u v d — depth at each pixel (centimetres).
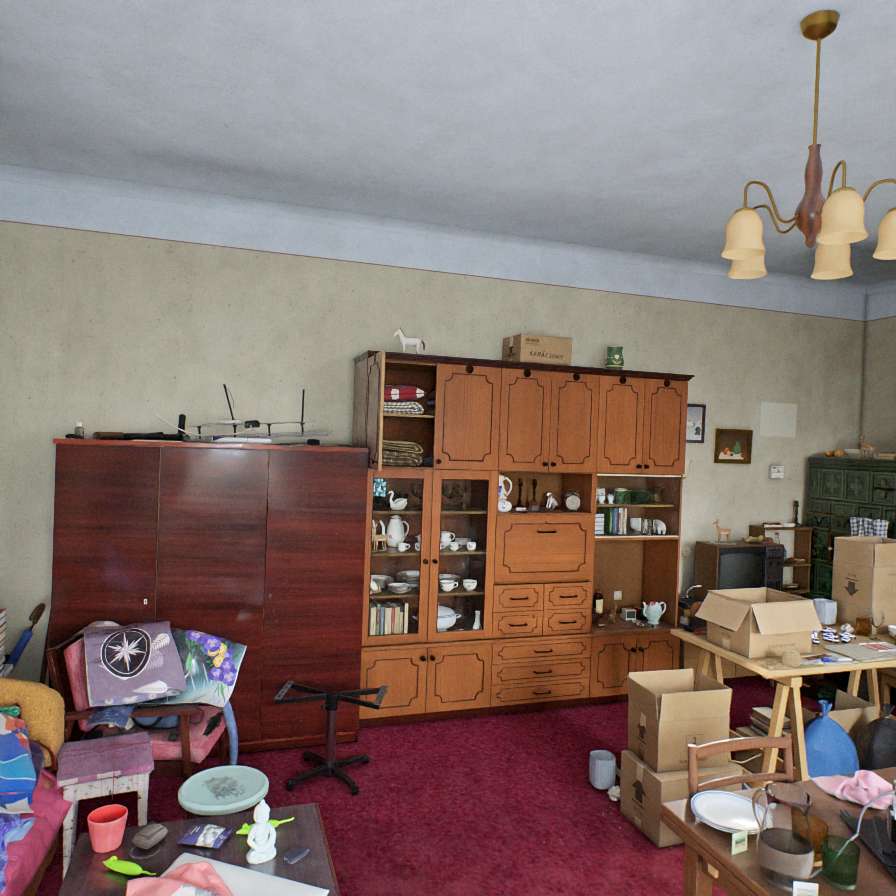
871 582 376.4
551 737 407.0
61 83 286.3
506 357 464.1
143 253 405.5
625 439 459.5
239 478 367.8
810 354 564.4
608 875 278.0
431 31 240.6
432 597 419.2
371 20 235.5
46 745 261.1
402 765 365.4
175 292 411.4
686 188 377.0
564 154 338.6
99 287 398.5
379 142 332.4
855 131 303.6
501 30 238.5
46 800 244.1
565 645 446.5
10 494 386.5
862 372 582.4
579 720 433.6
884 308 565.3
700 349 530.4
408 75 270.2
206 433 418.5
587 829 310.8
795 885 148.6
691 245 482.1
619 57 252.5
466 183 381.3
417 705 415.7
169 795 327.0
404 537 443.6
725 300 536.8
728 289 537.5
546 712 444.6
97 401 399.4
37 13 238.3
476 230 464.6
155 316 408.2
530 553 439.2
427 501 416.9
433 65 262.4
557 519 444.8
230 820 222.8
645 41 242.0
